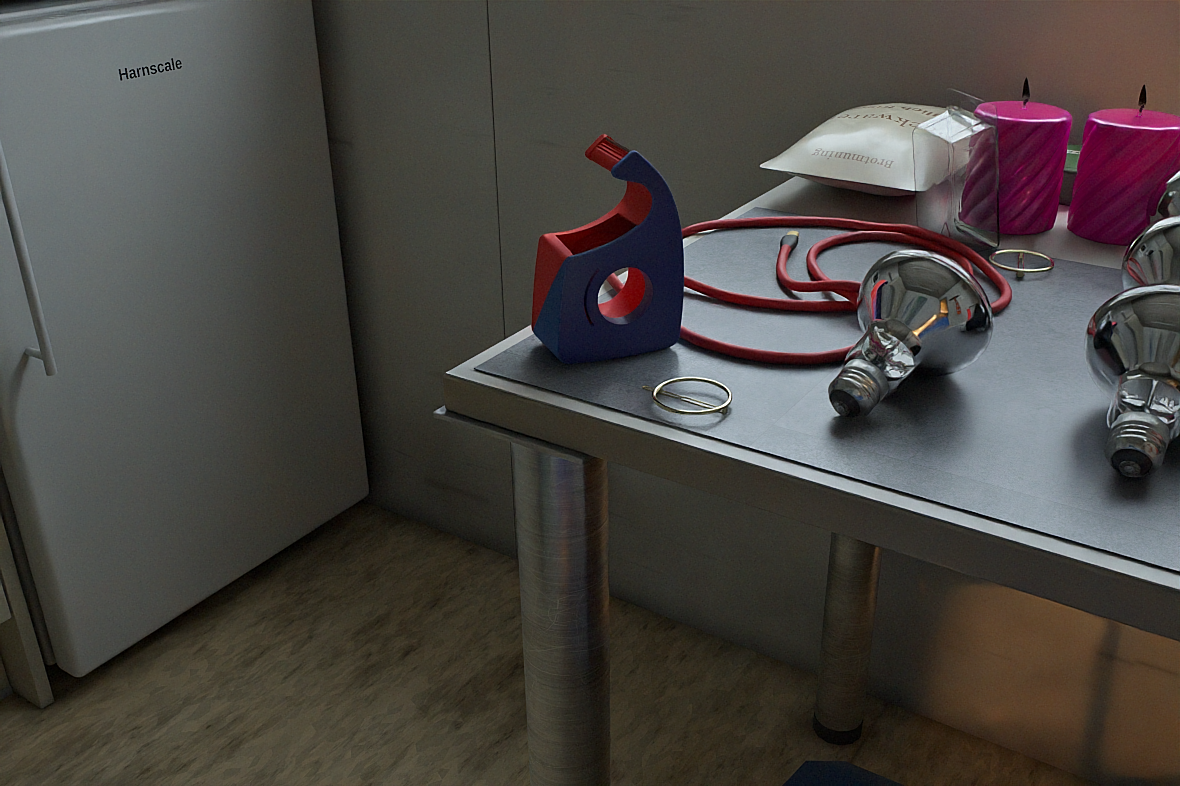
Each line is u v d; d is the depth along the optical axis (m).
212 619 1.678
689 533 1.582
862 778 0.778
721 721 1.475
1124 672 1.298
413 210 1.639
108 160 1.353
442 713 1.495
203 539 1.617
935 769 1.396
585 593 0.744
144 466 1.502
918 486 0.562
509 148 1.500
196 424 1.558
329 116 1.660
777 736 1.450
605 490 0.728
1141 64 1.055
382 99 1.590
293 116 1.571
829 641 1.379
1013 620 1.352
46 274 1.322
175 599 1.601
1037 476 0.569
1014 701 1.394
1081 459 0.583
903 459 0.585
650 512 1.608
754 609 1.569
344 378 1.780
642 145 1.385
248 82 1.495
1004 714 1.409
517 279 1.579
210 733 1.467
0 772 1.411
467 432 1.755
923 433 0.610
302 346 1.689
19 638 1.461
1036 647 1.349
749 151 1.309
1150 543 0.515
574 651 0.762
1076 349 0.703
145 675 1.569
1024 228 0.894
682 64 1.314
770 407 0.639
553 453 0.653
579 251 0.700
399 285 1.714
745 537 1.530
